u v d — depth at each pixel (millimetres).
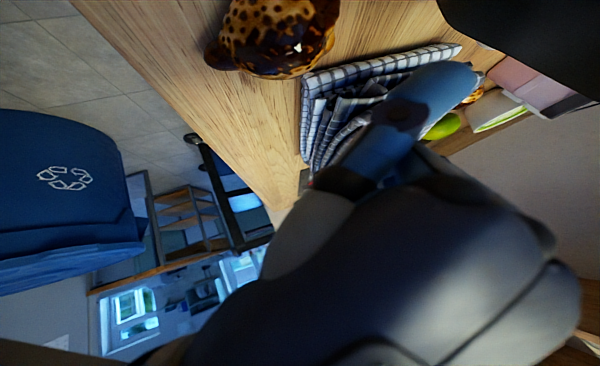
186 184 2021
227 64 103
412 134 51
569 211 418
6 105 764
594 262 421
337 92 155
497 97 301
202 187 2249
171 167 1609
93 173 833
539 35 69
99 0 77
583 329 332
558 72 83
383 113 51
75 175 766
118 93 868
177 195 2089
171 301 3488
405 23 137
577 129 355
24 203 614
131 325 3425
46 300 1030
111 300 3614
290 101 175
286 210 857
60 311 1061
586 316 354
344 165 51
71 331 1063
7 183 622
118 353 3129
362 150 50
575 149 369
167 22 91
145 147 1268
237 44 91
